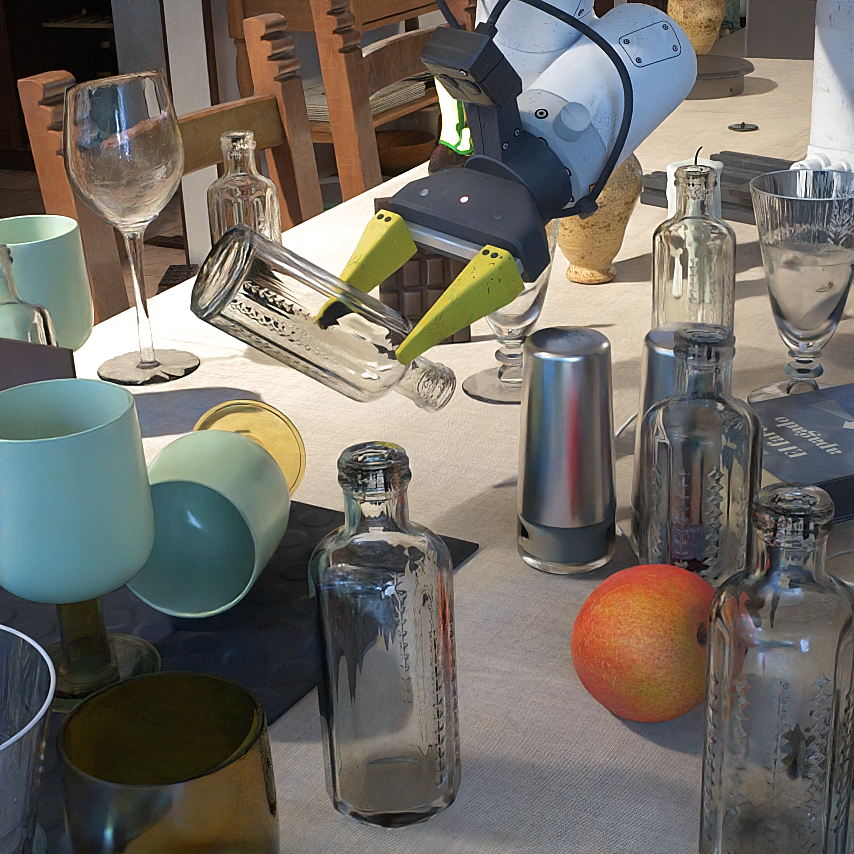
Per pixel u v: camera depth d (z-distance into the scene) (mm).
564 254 1300
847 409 940
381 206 1122
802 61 2314
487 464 956
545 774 649
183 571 815
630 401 1045
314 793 643
